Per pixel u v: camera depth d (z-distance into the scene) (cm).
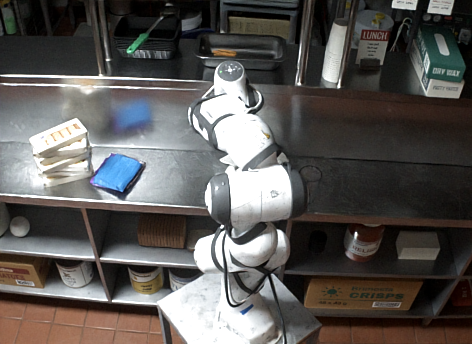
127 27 199.7
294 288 249.3
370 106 188.0
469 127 191.6
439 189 195.7
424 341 247.6
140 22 198.8
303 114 192.3
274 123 196.0
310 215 186.7
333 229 232.5
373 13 406.8
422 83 186.4
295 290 248.5
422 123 191.8
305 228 232.6
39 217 232.7
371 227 211.4
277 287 173.5
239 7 330.5
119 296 243.4
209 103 142.5
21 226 219.9
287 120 194.7
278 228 232.3
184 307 167.2
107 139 205.7
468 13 351.8
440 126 192.2
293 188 110.3
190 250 222.1
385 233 231.3
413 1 153.3
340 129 196.2
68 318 252.8
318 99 187.2
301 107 190.1
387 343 247.3
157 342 245.8
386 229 232.9
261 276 142.8
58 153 181.9
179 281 233.5
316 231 219.2
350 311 240.5
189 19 407.7
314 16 450.7
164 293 245.5
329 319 256.8
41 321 250.7
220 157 205.2
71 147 182.0
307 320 164.7
